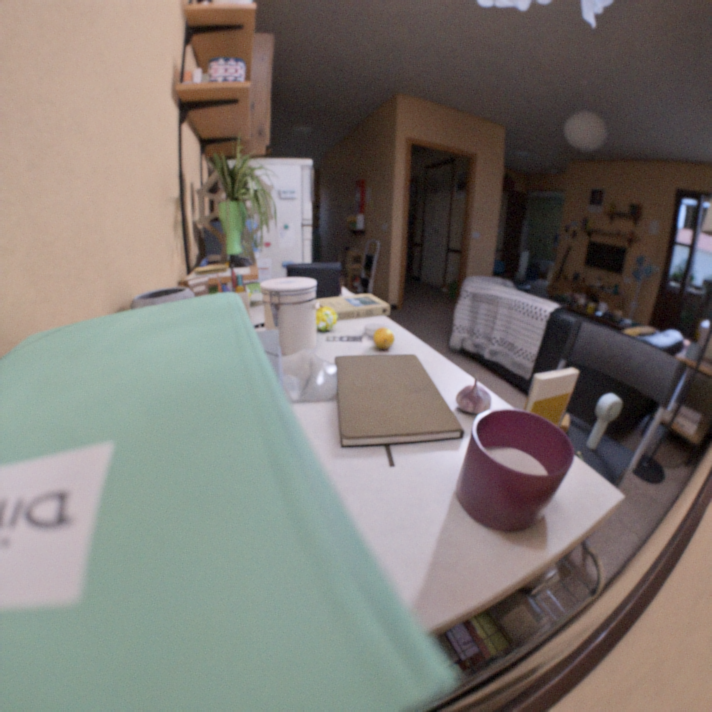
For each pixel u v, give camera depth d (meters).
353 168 4.255
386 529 0.266
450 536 0.256
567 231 4.489
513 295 1.891
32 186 0.181
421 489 0.314
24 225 0.180
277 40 1.613
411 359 0.597
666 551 0.188
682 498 0.661
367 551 0.060
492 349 2.085
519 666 0.420
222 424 0.092
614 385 1.273
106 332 0.179
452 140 3.105
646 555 0.436
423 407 0.440
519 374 1.918
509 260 5.803
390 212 3.339
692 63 0.759
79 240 0.293
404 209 3.293
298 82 2.410
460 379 0.556
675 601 0.097
